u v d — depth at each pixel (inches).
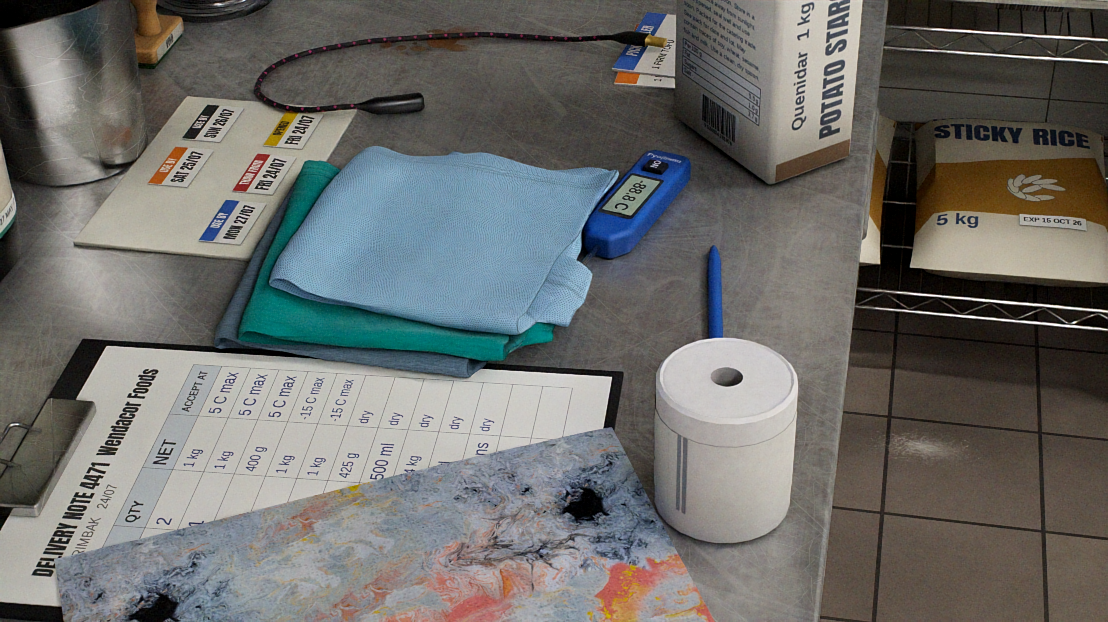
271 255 41.99
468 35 53.42
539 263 41.51
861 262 93.09
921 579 84.39
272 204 45.63
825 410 38.25
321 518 35.40
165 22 53.45
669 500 34.81
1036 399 95.62
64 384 39.43
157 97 50.89
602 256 43.31
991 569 84.85
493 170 45.48
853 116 49.03
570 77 51.33
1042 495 89.17
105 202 45.90
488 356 38.67
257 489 36.25
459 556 34.40
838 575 84.75
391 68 52.06
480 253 41.97
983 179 96.22
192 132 48.78
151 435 37.79
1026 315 92.58
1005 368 97.97
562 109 49.74
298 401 38.65
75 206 45.99
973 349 99.50
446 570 34.08
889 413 94.91
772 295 41.91
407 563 34.27
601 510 35.46
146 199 45.98
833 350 40.04
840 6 43.87
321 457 37.05
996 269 91.91
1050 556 85.49
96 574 34.21
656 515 35.45
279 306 40.40
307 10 55.48
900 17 106.00
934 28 84.49
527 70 51.76
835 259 43.12
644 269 42.95
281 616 33.15
